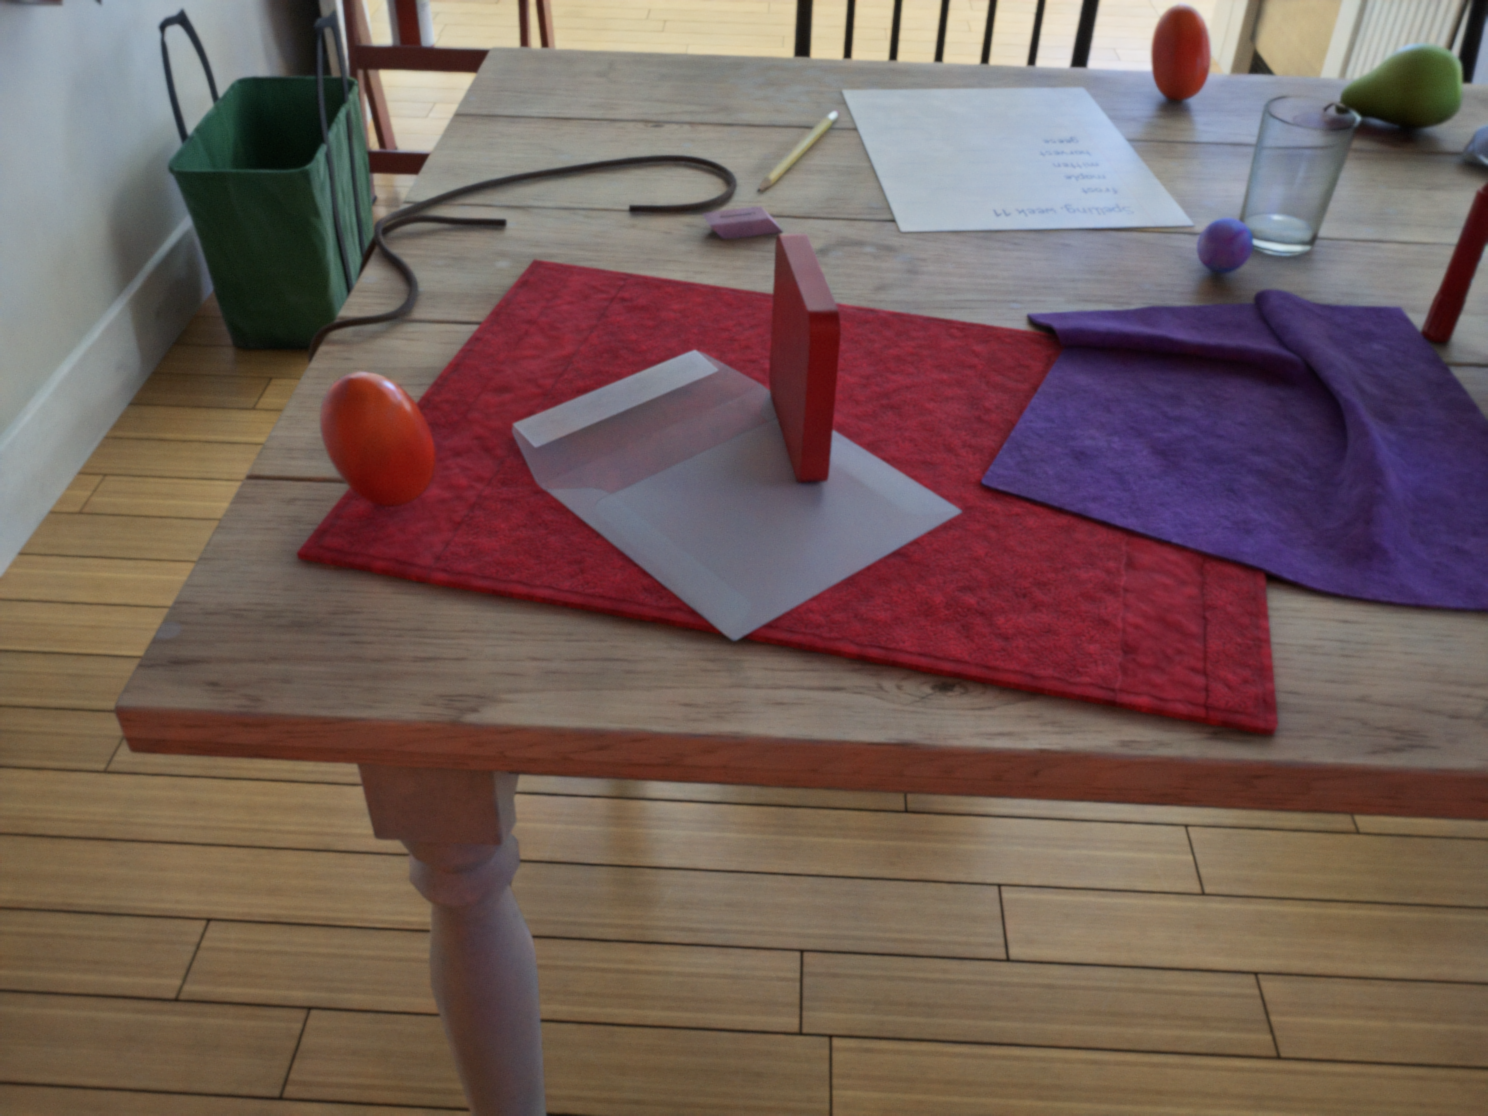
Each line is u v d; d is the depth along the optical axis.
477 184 0.982
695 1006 1.322
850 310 0.848
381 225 0.920
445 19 3.641
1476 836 1.509
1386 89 1.093
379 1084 1.251
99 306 2.063
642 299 0.854
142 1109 1.227
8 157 1.803
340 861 1.449
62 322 1.959
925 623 0.619
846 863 1.462
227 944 1.365
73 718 1.604
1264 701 0.584
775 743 0.568
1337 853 1.486
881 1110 1.242
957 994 1.339
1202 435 0.742
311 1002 1.316
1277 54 3.139
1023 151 1.063
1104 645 0.610
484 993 0.833
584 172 1.016
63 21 1.922
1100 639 0.613
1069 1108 1.247
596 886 1.431
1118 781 0.573
